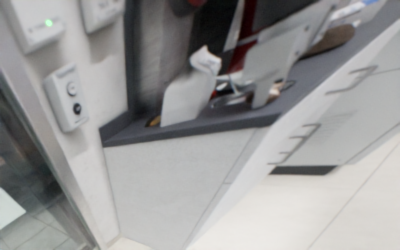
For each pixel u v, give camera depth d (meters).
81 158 0.528
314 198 0.820
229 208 0.788
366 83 0.608
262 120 0.268
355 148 0.742
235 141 0.315
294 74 0.323
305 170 0.911
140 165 0.514
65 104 0.356
